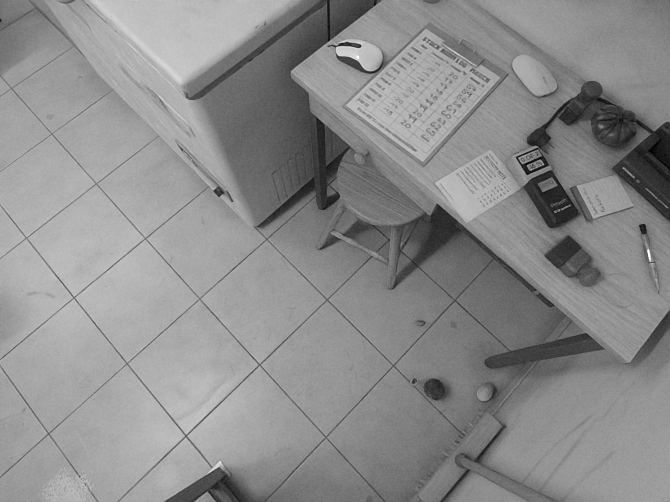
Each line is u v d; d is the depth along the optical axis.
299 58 1.072
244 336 1.535
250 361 1.508
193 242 1.646
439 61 0.971
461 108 0.932
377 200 1.212
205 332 1.539
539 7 0.925
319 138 1.215
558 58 0.976
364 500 1.373
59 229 1.661
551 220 0.829
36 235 1.653
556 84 0.946
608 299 0.806
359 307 1.569
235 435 1.433
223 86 0.942
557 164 0.896
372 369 1.501
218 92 0.944
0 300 1.573
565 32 0.921
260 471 1.399
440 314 1.561
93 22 1.090
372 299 1.578
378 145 0.909
